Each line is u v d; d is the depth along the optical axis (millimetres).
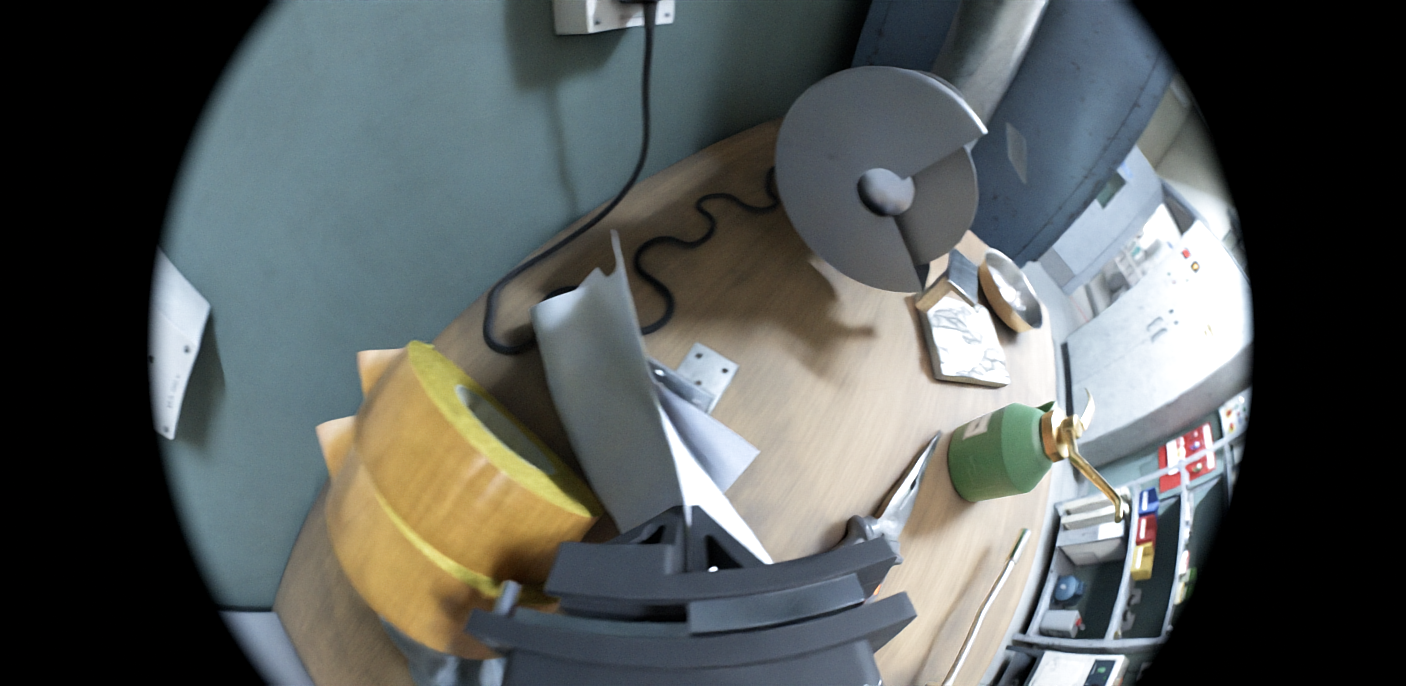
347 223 111
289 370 96
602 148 284
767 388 245
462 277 238
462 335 239
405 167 131
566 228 309
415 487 70
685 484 136
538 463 165
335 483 64
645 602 55
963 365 259
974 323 290
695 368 245
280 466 87
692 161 390
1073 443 100
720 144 423
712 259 303
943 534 191
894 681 124
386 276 164
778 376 251
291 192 57
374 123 89
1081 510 716
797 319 279
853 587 52
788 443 225
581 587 56
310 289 101
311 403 123
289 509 92
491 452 93
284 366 90
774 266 307
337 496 58
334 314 129
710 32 254
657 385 179
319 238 94
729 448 173
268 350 73
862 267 247
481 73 130
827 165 201
